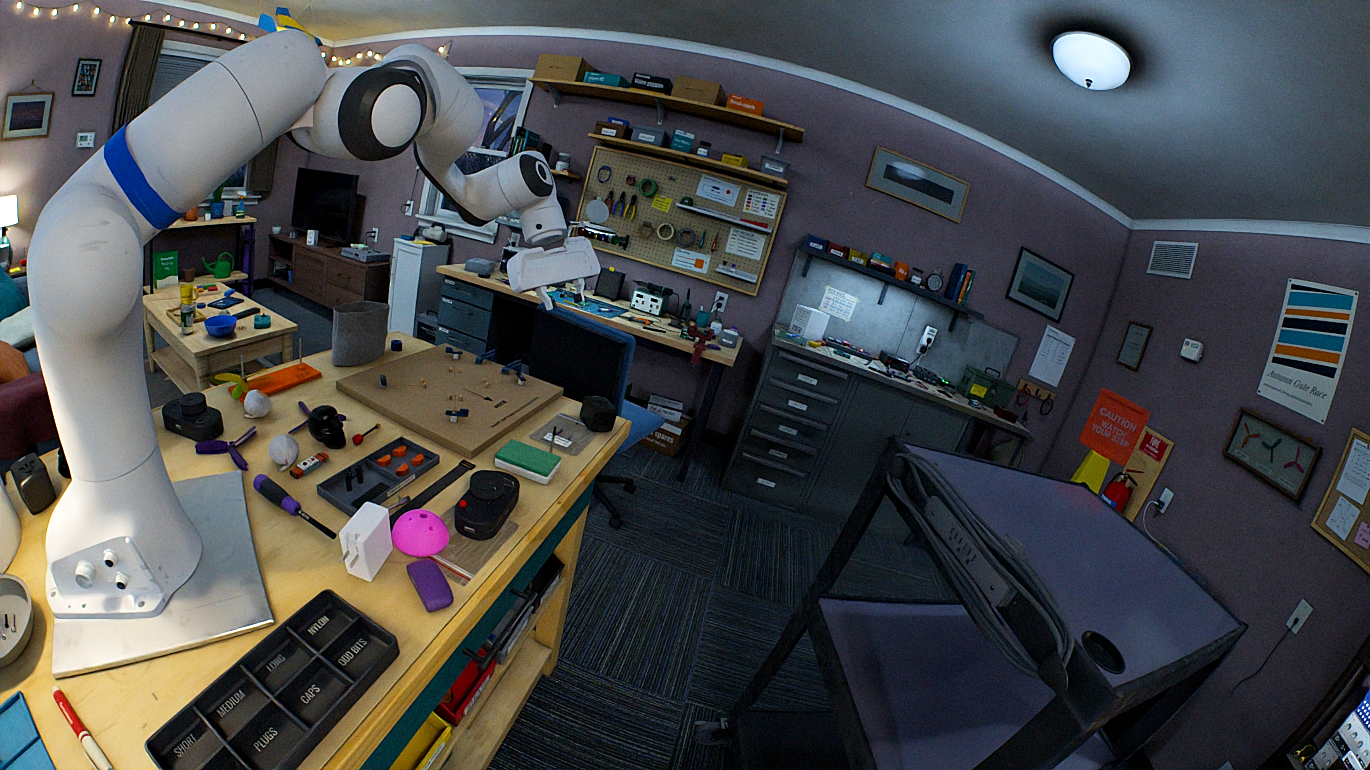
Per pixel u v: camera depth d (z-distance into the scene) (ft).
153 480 0.762
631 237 8.855
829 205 7.967
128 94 3.669
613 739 3.274
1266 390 2.776
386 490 1.705
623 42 7.815
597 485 7.157
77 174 0.407
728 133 7.981
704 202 8.376
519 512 1.969
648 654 4.350
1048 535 1.701
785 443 7.528
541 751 2.956
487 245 9.642
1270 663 1.449
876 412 7.164
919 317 8.109
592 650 4.202
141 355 0.702
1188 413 4.351
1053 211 6.873
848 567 6.714
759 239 8.353
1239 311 3.436
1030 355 7.750
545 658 3.437
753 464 7.872
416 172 9.535
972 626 2.731
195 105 0.609
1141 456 5.236
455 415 2.377
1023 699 2.018
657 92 7.449
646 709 3.679
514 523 1.887
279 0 5.381
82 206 0.344
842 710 1.976
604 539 5.981
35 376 1.386
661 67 7.840
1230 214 3.410
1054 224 6.937
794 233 8.256
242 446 1.560
